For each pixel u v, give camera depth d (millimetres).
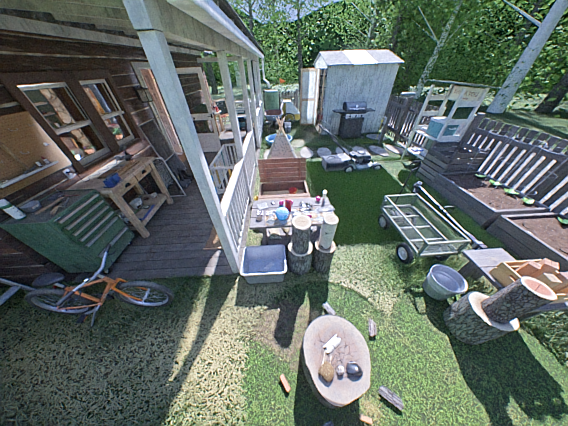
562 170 2253
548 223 2183
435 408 1315
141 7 764
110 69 2837
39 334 1726
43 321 1855
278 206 2319
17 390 1450
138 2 755
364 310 1855
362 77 5268
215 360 1572
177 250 2499
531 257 2004
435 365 1502
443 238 2139
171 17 963
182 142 1154
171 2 767
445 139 3506
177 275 2196
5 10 1620
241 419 1303
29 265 1908
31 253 1831
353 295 1978
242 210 2652
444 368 1485
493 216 2383
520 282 1215
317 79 6448
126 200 3019
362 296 1967
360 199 3197
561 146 2305
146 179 3199
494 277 1582
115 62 2933
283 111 7085
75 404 1358
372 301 1893
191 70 4098
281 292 2028
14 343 1673
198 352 1595
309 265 2107
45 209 1717
